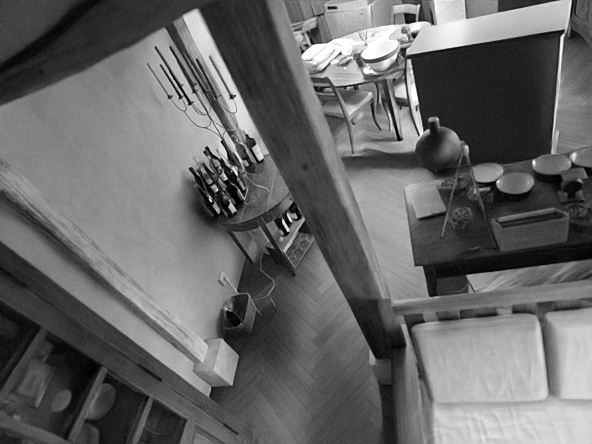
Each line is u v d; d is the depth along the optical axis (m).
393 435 2.018
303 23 5.568
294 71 0.989
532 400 1.543
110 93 2.272
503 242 1.628
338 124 4.530
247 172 3.048
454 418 1.605
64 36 0.958
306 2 5.364
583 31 3.624
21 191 1.581
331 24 4.927
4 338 1.201
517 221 1.661
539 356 1.416
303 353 2.564
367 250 1.490
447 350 1.500
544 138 2.592
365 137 4.114
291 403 2.353
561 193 1.751
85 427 1.497
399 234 2.974
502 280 2.378
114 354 1.420
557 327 1.353
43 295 1.210
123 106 2.355
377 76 3.339
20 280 1.141
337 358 2.445
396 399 1.553
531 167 1.942
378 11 4.529
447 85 2.635
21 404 1.321
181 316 2.496
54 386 1.392
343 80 3.548
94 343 1.350
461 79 2.559
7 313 1.204
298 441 2.180
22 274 1.162
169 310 2.399
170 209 2.597
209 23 0.915
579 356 1.372
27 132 1.736
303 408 2.302
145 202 2.379
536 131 2.582
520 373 1.462
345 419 2.166
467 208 1.846
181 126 2.909
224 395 2.569
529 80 2.365
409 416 1.491
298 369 2.496
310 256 3.176
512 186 1.827
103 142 2.149
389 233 3.021
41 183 1.753
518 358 1.434
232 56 0.965
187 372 2.448
